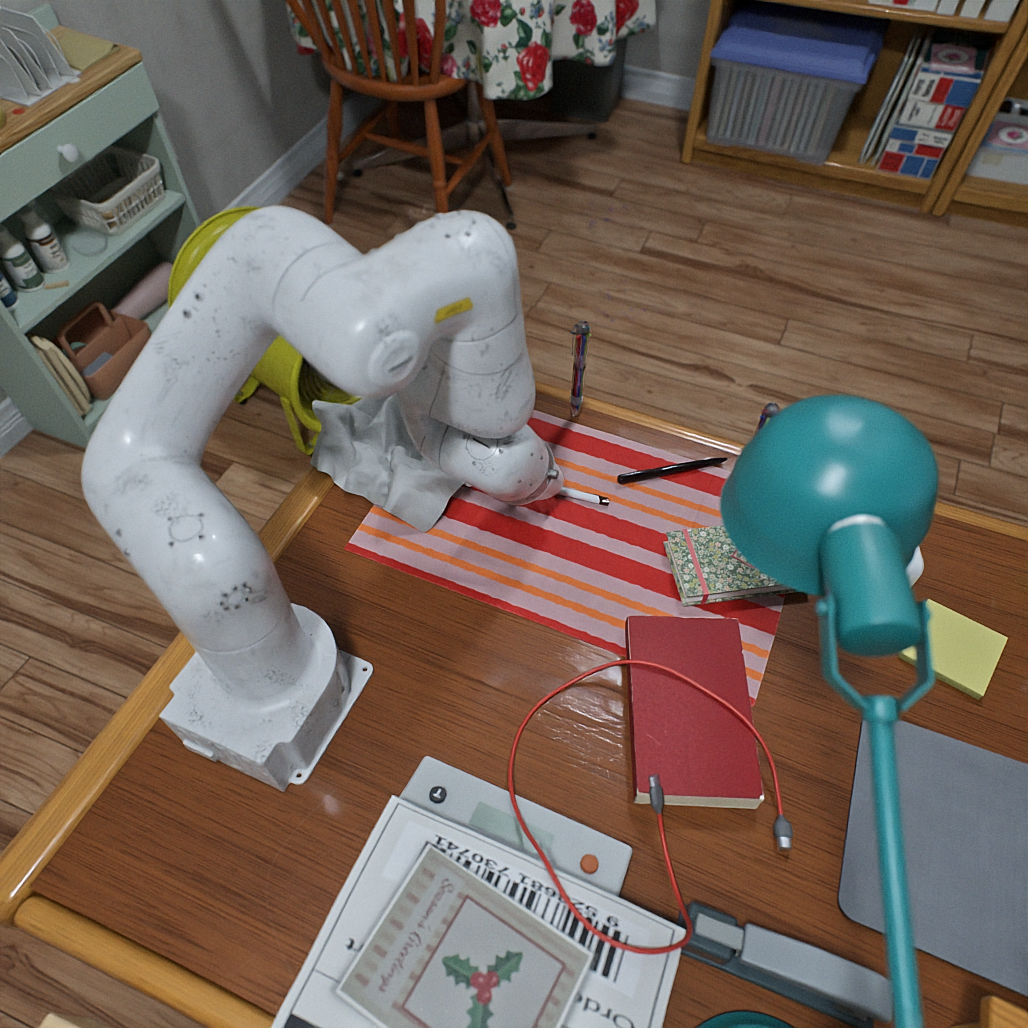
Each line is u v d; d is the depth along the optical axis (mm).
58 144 1565
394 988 568
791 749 747
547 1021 558
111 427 578
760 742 723
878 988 595
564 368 2097
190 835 700
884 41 2468
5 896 675
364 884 613
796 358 2121
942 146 2335
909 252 2377
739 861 690
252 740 671
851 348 2143
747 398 2036
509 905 598
